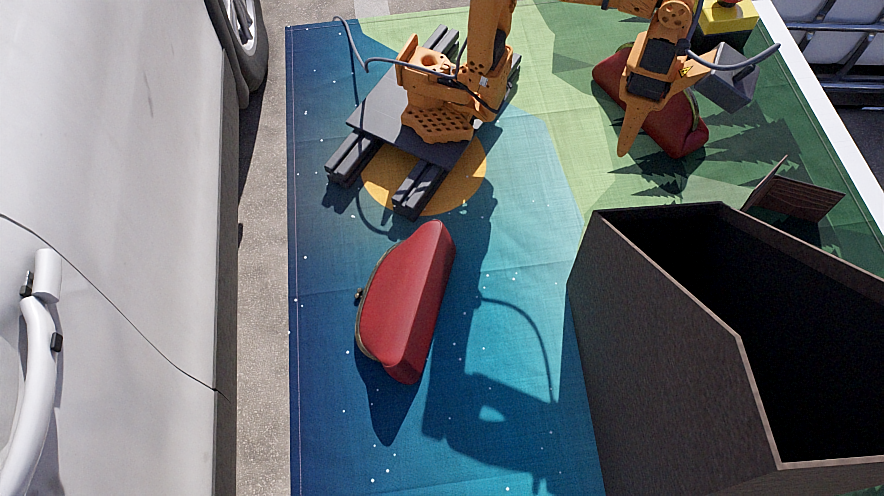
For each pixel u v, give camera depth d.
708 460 0.331
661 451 0.403
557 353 0.624
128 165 0.821
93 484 0.623
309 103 0.795
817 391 0.412
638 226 0.556
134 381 0.759
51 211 0.611
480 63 0.599
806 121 0.764
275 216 1.718
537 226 0.697
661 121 0.728
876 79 1.757
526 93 0.796
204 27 1.334
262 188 1.766
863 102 1.877
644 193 0.716
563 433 0.585
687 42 0.482
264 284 1.615
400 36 0.852
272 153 1.827
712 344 0.316
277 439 1.419
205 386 1.007
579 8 0.872
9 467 0.466
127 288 0.774
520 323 0.640
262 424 1.437
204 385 1.004
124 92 0.835
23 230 0.561
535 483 0.563
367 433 0.588
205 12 1.355
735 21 0.781
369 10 2.123
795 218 0.696
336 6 2.137
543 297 0.654
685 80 0.512
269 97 1.936
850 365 0.377
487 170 0.737
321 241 0.693
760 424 0.274
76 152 0.676
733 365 0.295
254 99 1.933
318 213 0.712
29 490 0.517
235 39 1.592
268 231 1.695
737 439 0.296
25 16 0.646
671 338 0.371
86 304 0.650
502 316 0.645
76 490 0.588
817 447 0.416
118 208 0.772
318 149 0.758
